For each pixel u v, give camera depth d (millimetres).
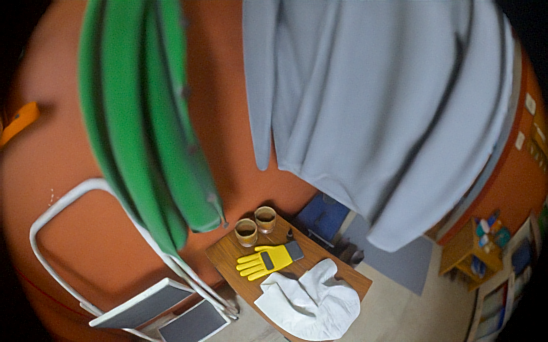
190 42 265
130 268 361
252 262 554
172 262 383
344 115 256
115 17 71
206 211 289
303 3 198
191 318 498
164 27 128
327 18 171
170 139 199
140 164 164
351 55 187
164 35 136
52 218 133
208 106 381
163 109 178
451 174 142
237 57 366
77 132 166
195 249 572
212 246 611
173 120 197
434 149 145
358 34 166
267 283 506
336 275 523
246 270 530
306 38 245
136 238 358
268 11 214
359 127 270
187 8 211
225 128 451
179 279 567
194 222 275
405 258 964
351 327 651
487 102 68
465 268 566
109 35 80
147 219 210
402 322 580
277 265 548
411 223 205
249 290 484
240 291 478
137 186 174
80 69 72
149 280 438
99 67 113
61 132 133
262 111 346
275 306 434
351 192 338
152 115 172
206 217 292
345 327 363
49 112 93
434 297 631
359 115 257
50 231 124
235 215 668
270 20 224
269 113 340
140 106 178
